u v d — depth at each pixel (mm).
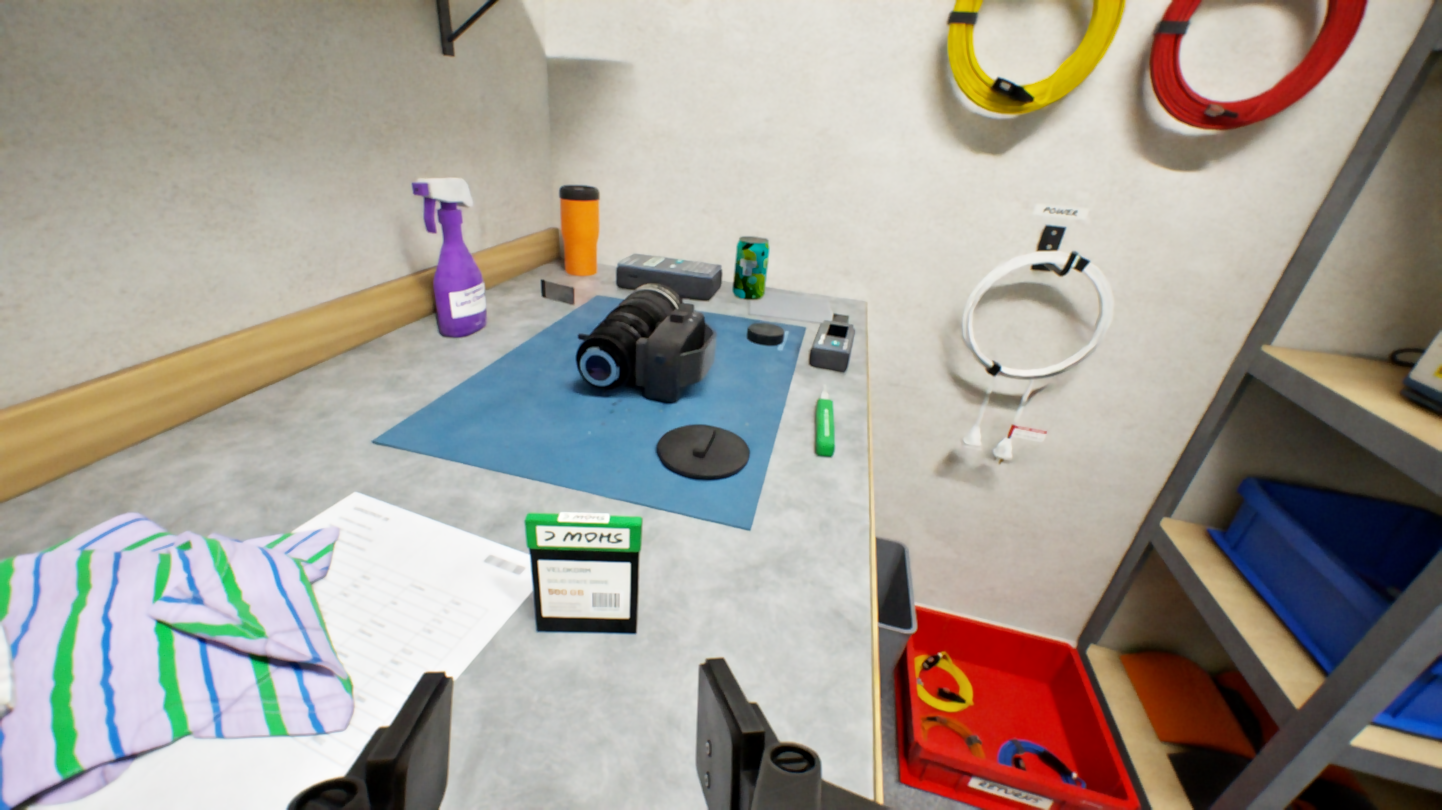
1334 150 880
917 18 949
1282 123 882
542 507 498
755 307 1057
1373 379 880
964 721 1281
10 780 267
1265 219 939
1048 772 1191
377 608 388
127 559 370
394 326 836
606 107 1146
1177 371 1072
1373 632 709
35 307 470
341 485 506
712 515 500
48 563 366
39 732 281
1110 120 938
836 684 361
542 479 531
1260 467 1106
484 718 326
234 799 280
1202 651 1310
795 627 399
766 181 1124
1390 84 824
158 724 300
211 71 564
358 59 722
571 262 1159
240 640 325
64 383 497
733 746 119
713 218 1184
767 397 718
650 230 1232
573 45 1112
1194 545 1105
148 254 540
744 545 472
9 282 452
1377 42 817
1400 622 680
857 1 961
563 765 306
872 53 986
